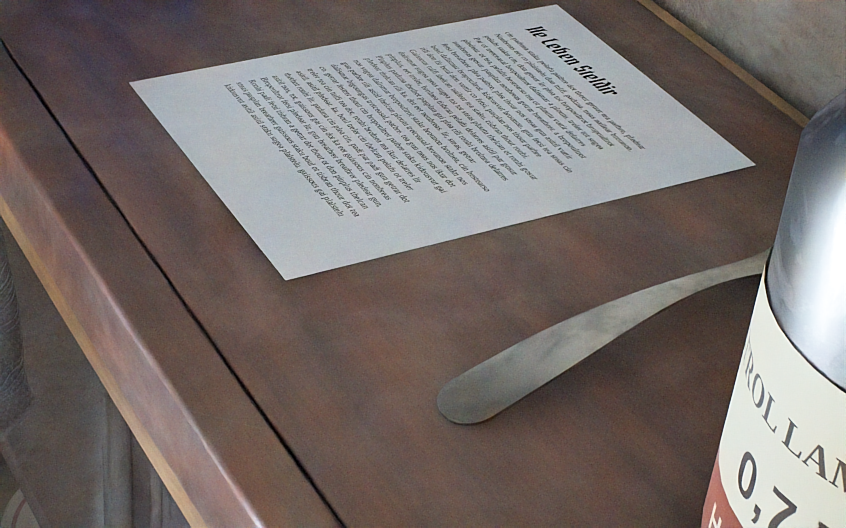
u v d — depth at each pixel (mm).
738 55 662
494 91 616
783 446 348
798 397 340
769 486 355
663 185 573
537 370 477
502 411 467
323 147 575
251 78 609
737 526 369
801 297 335
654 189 571
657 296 502
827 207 324
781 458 349
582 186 569
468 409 467
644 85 629
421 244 533
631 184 572
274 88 605
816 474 341
